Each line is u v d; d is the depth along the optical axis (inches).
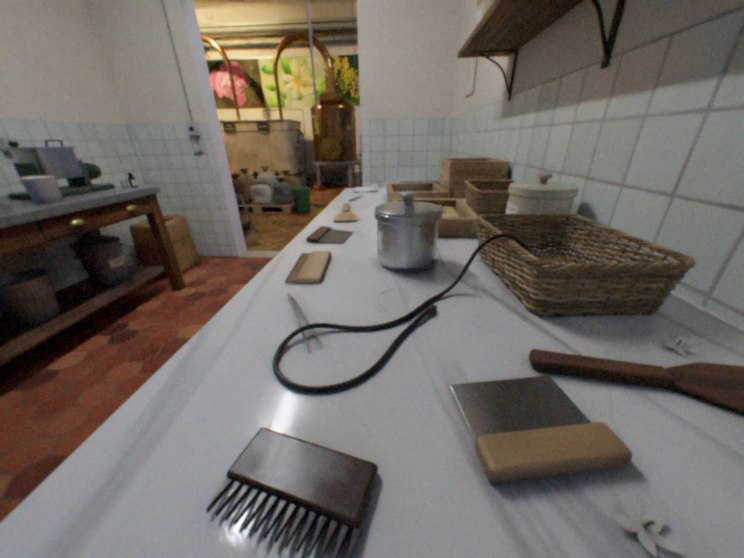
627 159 24.55
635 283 15.55
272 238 152.77
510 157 49.52
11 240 55.77
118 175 106.40
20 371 65.51
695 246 18.92
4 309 64.63
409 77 97.13
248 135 273.31
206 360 14.14
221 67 304.18
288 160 280.84
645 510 8.20
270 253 132.28
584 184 30.08
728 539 7.59
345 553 7.45
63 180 88.78
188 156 112.35
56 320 69.54
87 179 79.32
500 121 54.57
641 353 14.11
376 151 107.43
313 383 12.69
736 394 11.38
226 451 9.96
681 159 19.92
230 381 12.87
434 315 17.44
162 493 8.79
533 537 7.69
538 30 38.73
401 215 20.94
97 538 7.81
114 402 57.23
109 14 95.00
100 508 8.46
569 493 8.62
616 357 13.88
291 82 305.93
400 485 8.89
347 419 11.03
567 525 7.91
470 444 10.05
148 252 105.62
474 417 10.72
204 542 7.70
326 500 8.12
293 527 7.70
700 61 18.76
